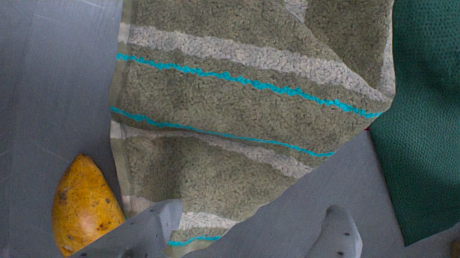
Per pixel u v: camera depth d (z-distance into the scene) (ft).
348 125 0.532
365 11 0.486
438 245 0.693
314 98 0.522
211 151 0.635
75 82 0.647
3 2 0.505
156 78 0.599
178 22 0.551
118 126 0.647
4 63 0.576
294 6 0.527
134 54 0.597
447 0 0.470
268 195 0.639
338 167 0.652
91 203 0.597
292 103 0.536
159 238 0.328
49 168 0.722
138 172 0.682
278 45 0.510
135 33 0.582
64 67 0.638
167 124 0.586
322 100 0.518
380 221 0.683
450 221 0.641
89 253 0.245
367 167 0.646
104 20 0.601
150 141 0.655
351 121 0.526
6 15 0.526
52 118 0.679
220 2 0.504
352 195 0.669
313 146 0.564
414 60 0.523
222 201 0.638
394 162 0.624
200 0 0.515
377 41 0.501
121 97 0.608
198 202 0.613
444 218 0.643
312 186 0.670
